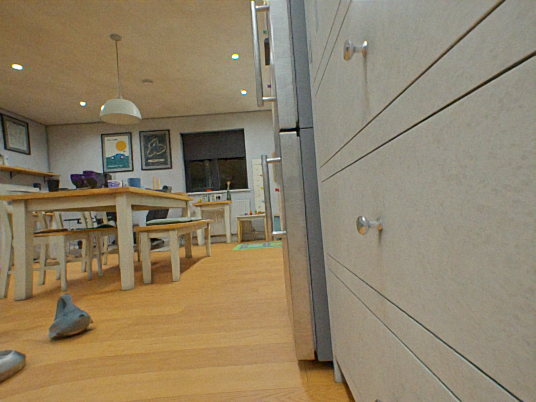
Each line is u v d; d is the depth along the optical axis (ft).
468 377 0.811
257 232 18.485
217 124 18.802
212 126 18.800
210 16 9.722
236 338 4.026
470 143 0.714
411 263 1.070
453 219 0.803
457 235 0.791
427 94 0.885
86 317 4.586
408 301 1.120
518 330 0.634
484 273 0.703
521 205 0.590
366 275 1.613
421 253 0.991
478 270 0.722
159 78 13.688
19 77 13.098
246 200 18.270
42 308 6.411
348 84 1.685
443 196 0.841
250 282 7.175
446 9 0.782
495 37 0.636
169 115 18.594
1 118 16.135
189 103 16.880
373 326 1.566
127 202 7.520
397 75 1.069
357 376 1.998
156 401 2.785
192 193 18.540
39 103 15.652
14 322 5.719
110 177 18.147
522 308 0.616
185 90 15.147
